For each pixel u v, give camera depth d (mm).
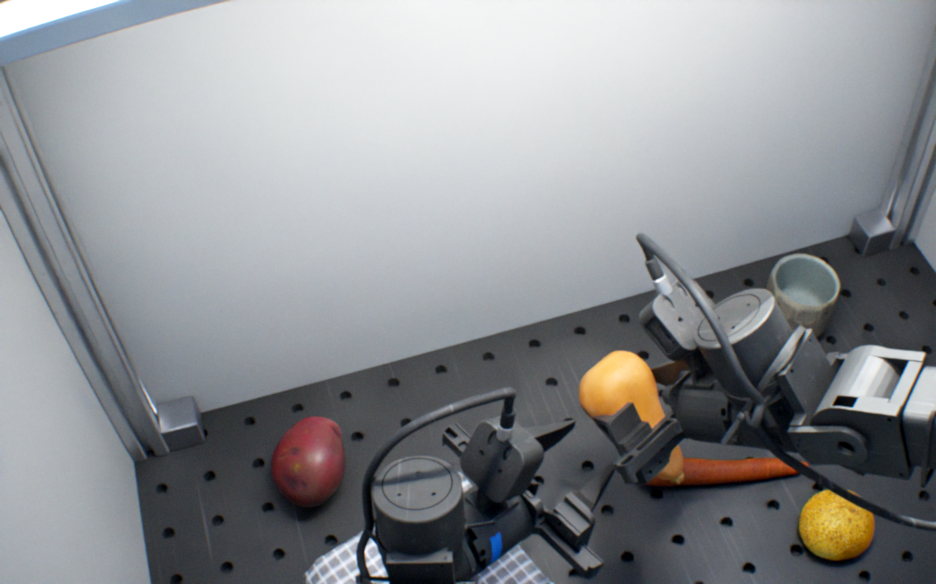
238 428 1002
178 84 725
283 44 730
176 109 741
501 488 692
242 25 706
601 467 960
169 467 973
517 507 741
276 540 919
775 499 926
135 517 909
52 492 660
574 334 1065
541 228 970
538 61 818
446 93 814
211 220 833
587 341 1059
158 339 916
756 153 986
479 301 1022
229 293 903
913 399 587
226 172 801
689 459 935
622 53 839
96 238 805
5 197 695
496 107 841
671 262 663
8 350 643
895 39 924
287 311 944
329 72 762
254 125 776
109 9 429
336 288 942
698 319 719
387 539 671
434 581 673
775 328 643
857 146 1029
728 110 929
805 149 1005
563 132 886
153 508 942
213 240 850
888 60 944
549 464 964
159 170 777
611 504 933
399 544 665
